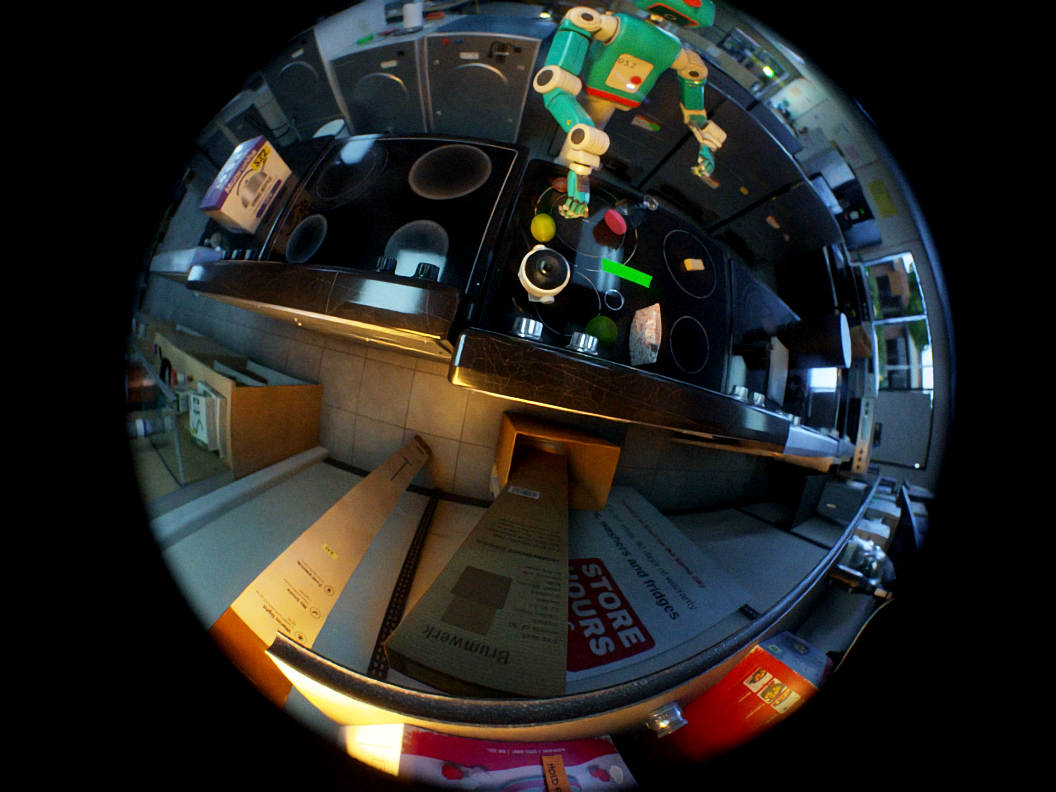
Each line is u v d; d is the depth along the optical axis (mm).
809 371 881
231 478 458
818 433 627
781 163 737
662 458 1692
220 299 241
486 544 463
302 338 1219
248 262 215
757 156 819
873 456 1438
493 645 208
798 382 794
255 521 436
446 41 494
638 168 1507
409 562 688
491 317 569
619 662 388
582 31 190
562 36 210
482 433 1456
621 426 1624
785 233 1260
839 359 554
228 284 199
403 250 528
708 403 371
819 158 1608
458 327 345
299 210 448
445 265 550
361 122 1005
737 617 486
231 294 205
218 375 469
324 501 824
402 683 227
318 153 441
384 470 796
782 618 136
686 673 110
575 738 73
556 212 603
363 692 54
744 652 117
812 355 691
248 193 284
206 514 231
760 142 703
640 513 1286
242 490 474
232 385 500
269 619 97
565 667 182
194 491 223
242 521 382
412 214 530
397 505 1080
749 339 744
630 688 107
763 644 121
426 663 149
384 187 510
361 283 266
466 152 554
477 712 75
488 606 285
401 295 277
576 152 365
